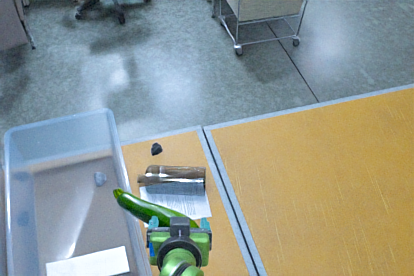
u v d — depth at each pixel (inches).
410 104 56.09
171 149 49.92
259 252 41.69
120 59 115.43
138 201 32.67
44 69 112.17
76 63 114.00
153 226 28.98
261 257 41.34
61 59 115.00
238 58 116.95
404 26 130.71
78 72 111.61
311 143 51.10
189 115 102.42
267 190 46.54
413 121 54.01
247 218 44.19
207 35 123.46
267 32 125.33
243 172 48.04
